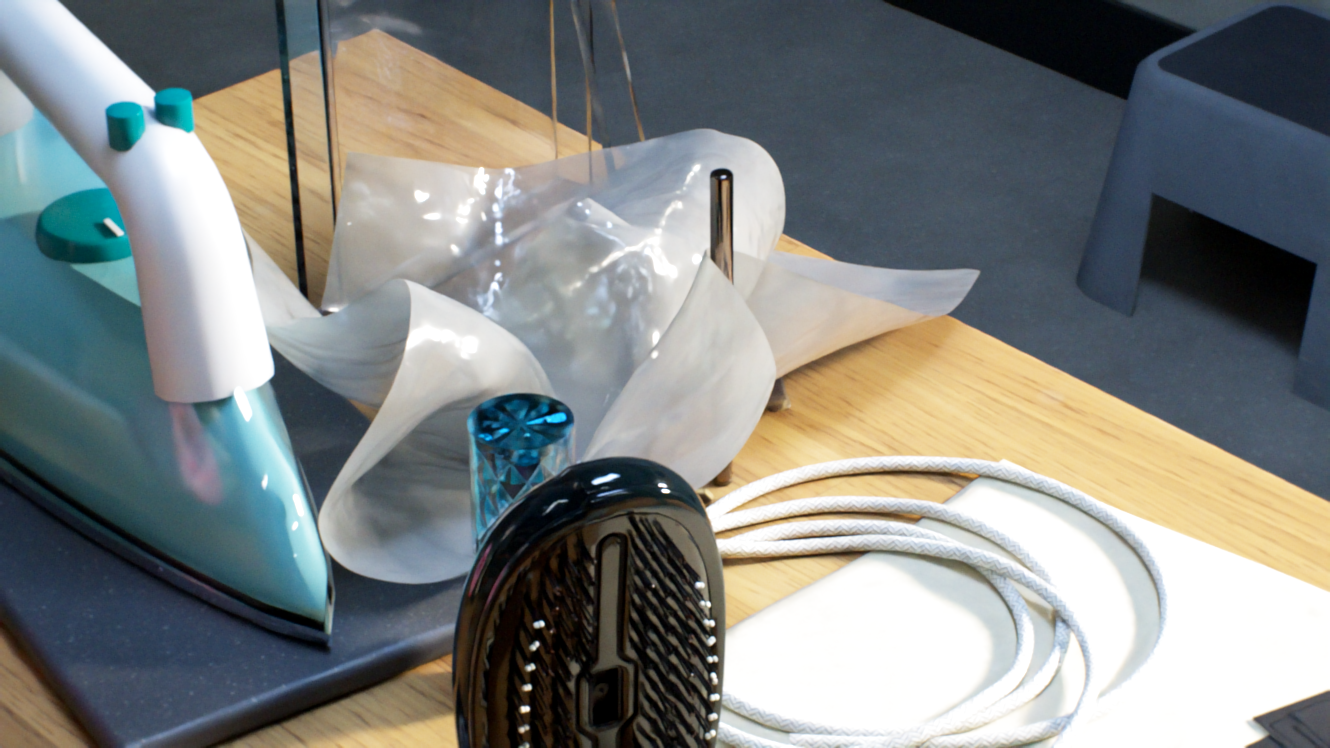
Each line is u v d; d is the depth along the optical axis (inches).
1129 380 102.92
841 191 114.88
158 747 34.96
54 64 37.66
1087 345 104.94
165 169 35.90
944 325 43.76
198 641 36.54
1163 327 105.96
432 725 35.80
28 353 38.50
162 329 36.21
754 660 36.76
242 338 36.37
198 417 36.62
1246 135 100.93
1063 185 115.18
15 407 38.92
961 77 123.35
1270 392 102.19
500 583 29.30
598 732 30.87
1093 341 105.17
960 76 123.44
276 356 42.29
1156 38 118.94
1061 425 41.41
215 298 36.05
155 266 35.94
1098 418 41.56
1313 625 37.30
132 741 34.88
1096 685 35.74
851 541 38.69
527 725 29.91
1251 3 114.79
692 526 29.76
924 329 43.67
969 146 118.04
